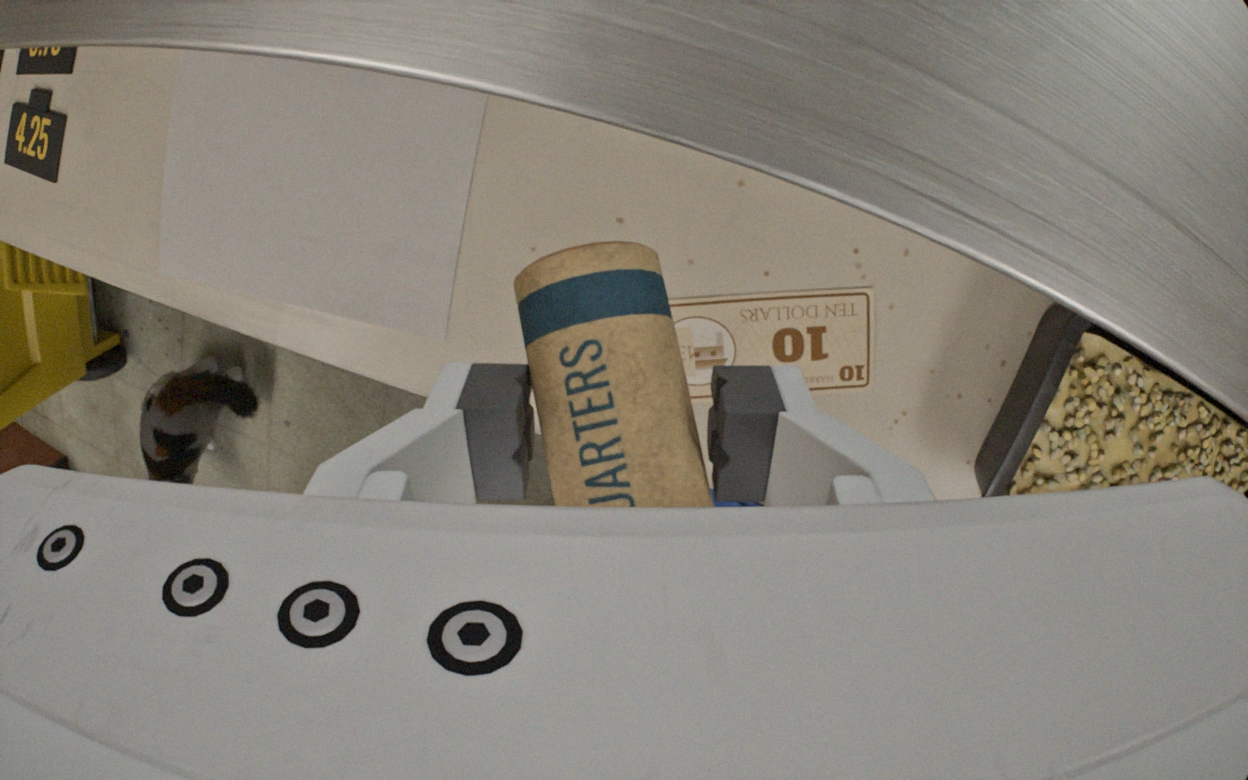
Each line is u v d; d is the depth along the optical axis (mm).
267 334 445
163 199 414
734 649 54
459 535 66
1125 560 57
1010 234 130
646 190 379
